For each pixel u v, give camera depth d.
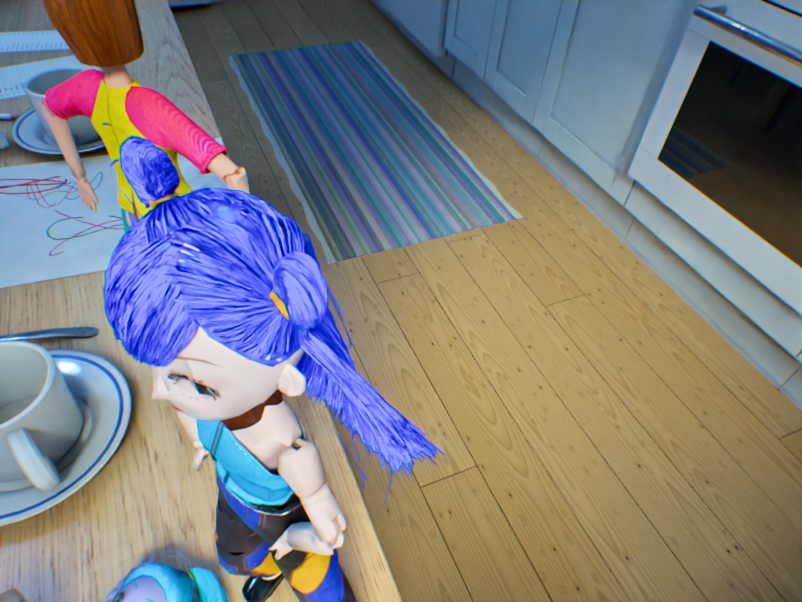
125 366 0.462
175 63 0.850
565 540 1.118
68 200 0.609
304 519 0.229
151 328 0.129
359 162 2.016
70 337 0.480
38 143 0.658
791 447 1.286
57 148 0.652
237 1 3.064
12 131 0.668
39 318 0.493
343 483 0.399
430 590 1.044
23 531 0.368
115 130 0.293
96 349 0.472
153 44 0.892
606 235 1.793
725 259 1.370
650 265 1.688
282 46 2.688
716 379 1.412
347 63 2.576
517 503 1.166
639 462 1.244
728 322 1.486
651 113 1.464
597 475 1.218
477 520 1.138
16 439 0.347
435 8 2.314
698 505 1.181
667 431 1.301
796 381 1.352
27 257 0.545
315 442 0.421
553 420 1.309
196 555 0.362
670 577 1.079
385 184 1.928
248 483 0.210
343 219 1.785
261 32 2.792
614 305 1.577
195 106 0.763
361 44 2.738
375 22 2.943
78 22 0.247
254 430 0.184
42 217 0.587
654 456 1.256
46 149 0.647
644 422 1.315
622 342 1.484
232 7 3.001
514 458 1.237
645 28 1.426
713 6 1.194
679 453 1.263
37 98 0.630
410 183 1.938
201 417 0.160
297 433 0.190
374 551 0.368
